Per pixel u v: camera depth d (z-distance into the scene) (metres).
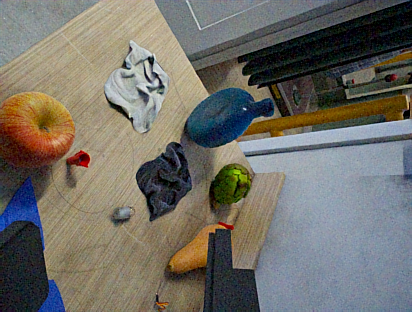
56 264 0.363
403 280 0.444
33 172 0.353
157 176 0.499
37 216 0.350
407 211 0.514
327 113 1.783
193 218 0.557
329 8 1.392
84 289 0.387
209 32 1.666
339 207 0.583
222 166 0.641
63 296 0.366
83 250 0.391
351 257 0.504
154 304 0.470
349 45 1.722
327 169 0.666
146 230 0.471
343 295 0.468
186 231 0.539
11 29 1.169
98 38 0.438
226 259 0.087
